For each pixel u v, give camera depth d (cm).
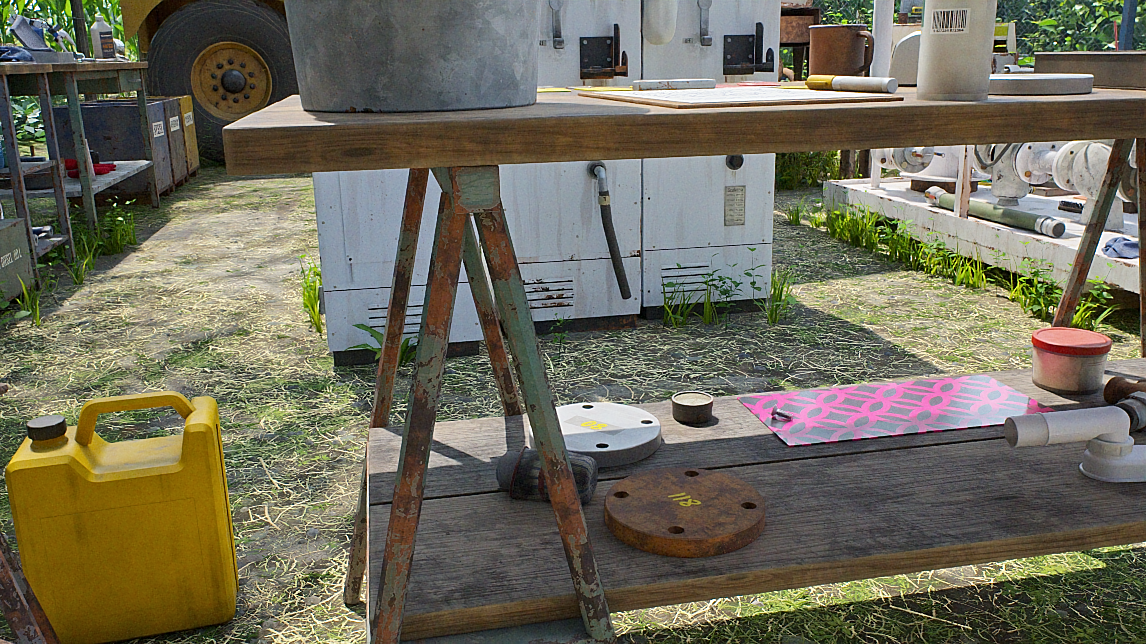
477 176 80.2
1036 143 387.8
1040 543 110.6
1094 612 149.4
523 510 118.4
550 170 288.5
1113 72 106.7
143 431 230.2
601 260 298.9
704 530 107.6
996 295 338.2
